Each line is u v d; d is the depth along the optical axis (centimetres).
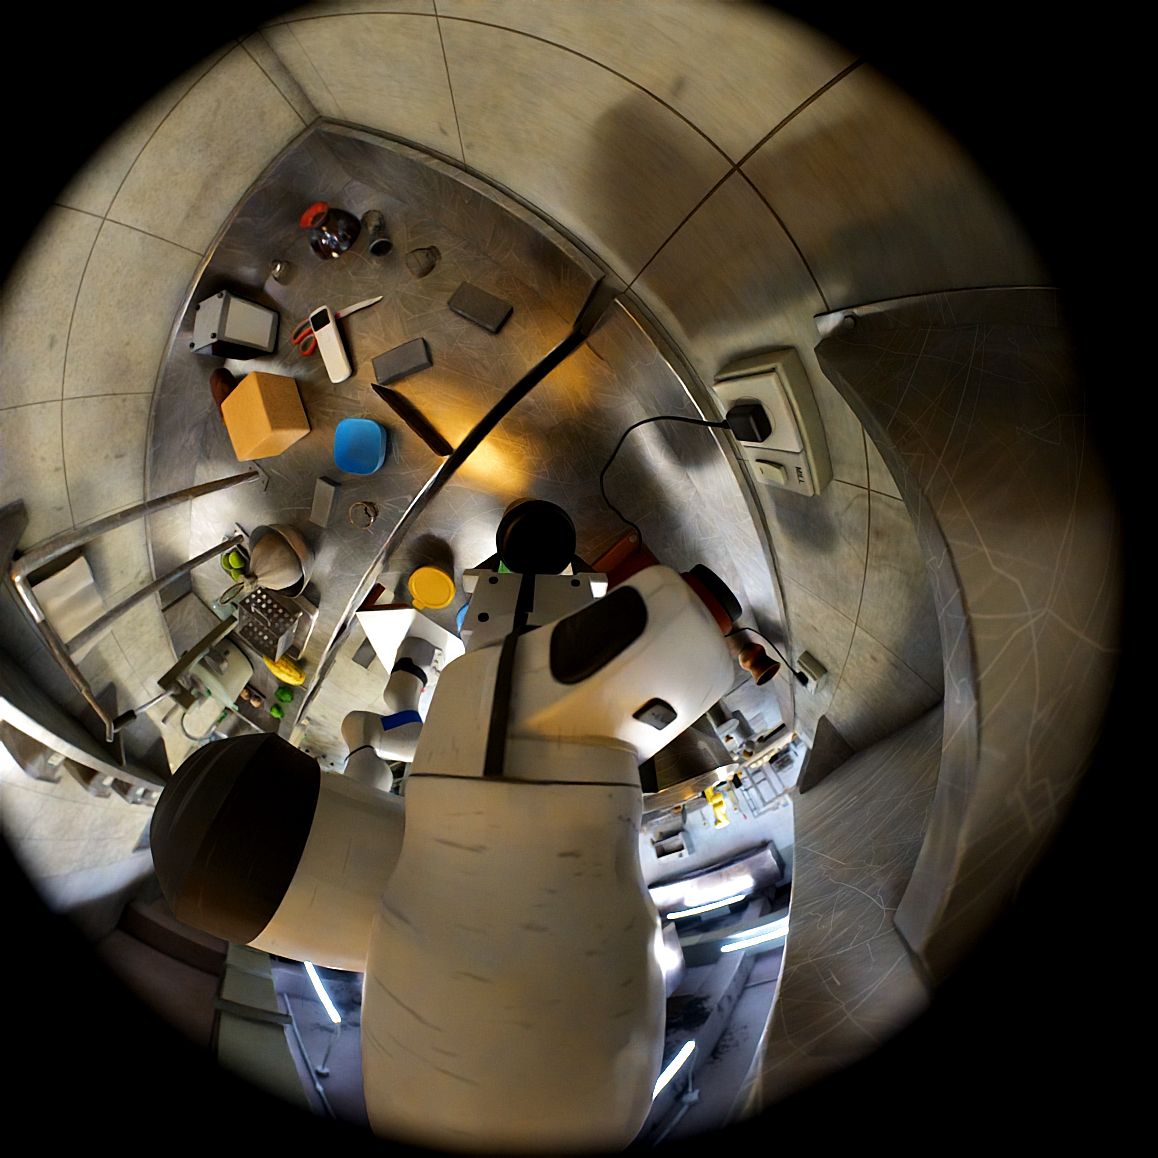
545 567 19.9
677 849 265.1
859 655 24.5
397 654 75.7
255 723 91.3
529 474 44.9
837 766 37.9
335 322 26.4
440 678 9.2
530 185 11.6
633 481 46.6
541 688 6.3
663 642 5.4
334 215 13.8
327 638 58.7
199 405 24.5
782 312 9.9
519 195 13.5
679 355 25.1
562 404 39.8
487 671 7.6
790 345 11.7
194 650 34.8
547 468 44.7
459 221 19.8
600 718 5.9
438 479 76.4
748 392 16.7
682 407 30.4
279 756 5.8
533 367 36.7
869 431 5.6
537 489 46.2
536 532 18.9
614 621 6.4
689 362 24.7
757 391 15.6
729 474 32.8
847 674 30.4
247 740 5.4
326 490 39.8
